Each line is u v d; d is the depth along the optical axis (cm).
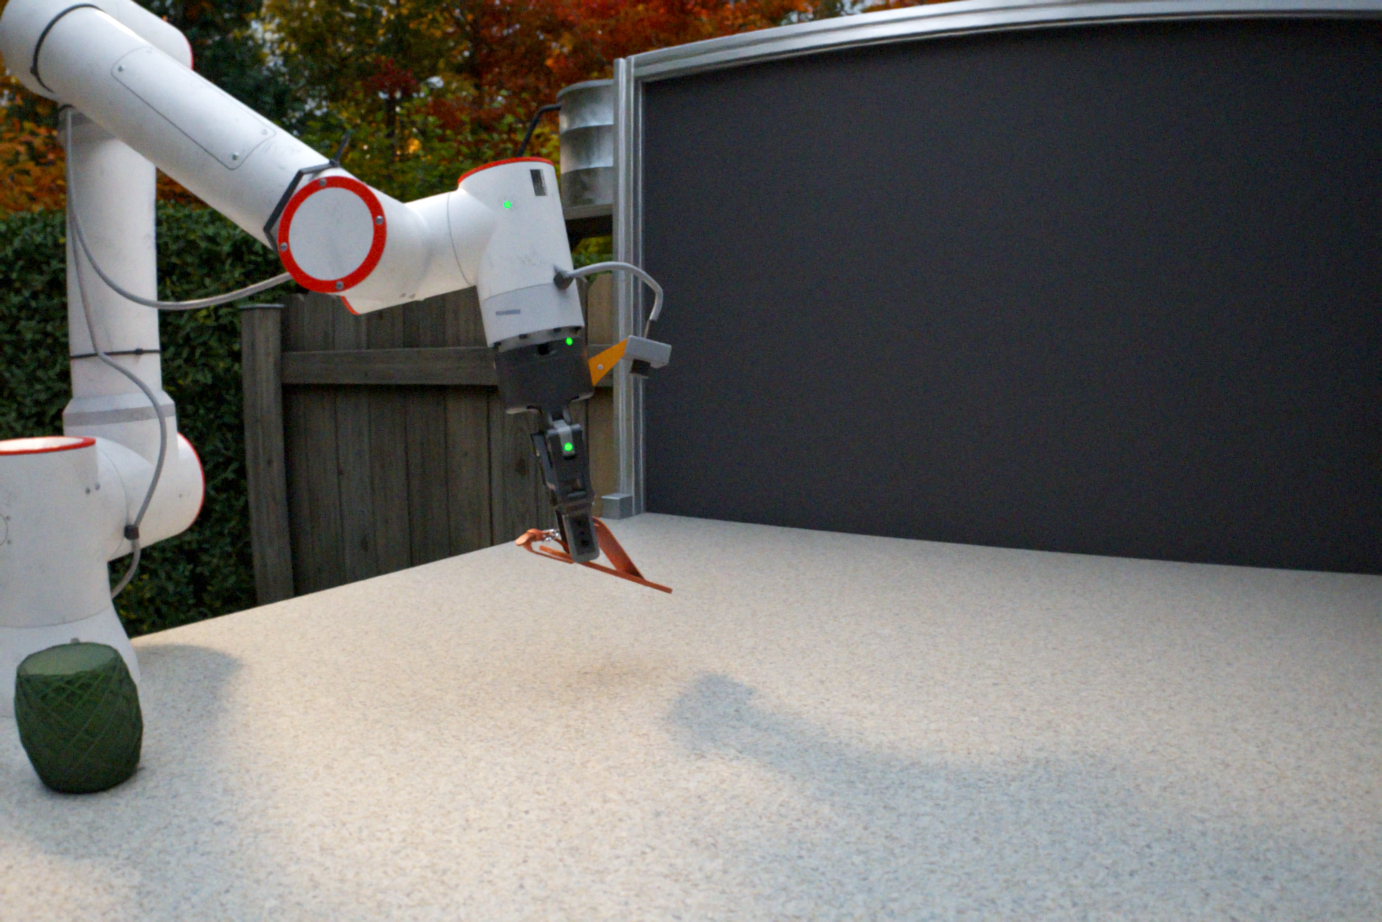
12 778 45.6
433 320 213.6
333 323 233.2
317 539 244.6
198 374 236.6
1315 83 90.5
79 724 44.8
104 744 45.9
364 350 221.7
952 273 119.9
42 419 194.1
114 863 38.8
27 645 55.6
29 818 41.4
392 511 226.9
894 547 121.5
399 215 58.2
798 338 133.1
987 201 116.2
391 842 45.3
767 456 137.6
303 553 248.6
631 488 146.5
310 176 55.3
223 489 253.2
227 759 53.4
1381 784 43.7
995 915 38.0
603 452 192.2
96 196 67.3
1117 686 66.5
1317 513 96.1
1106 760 53.6
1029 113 111.6
